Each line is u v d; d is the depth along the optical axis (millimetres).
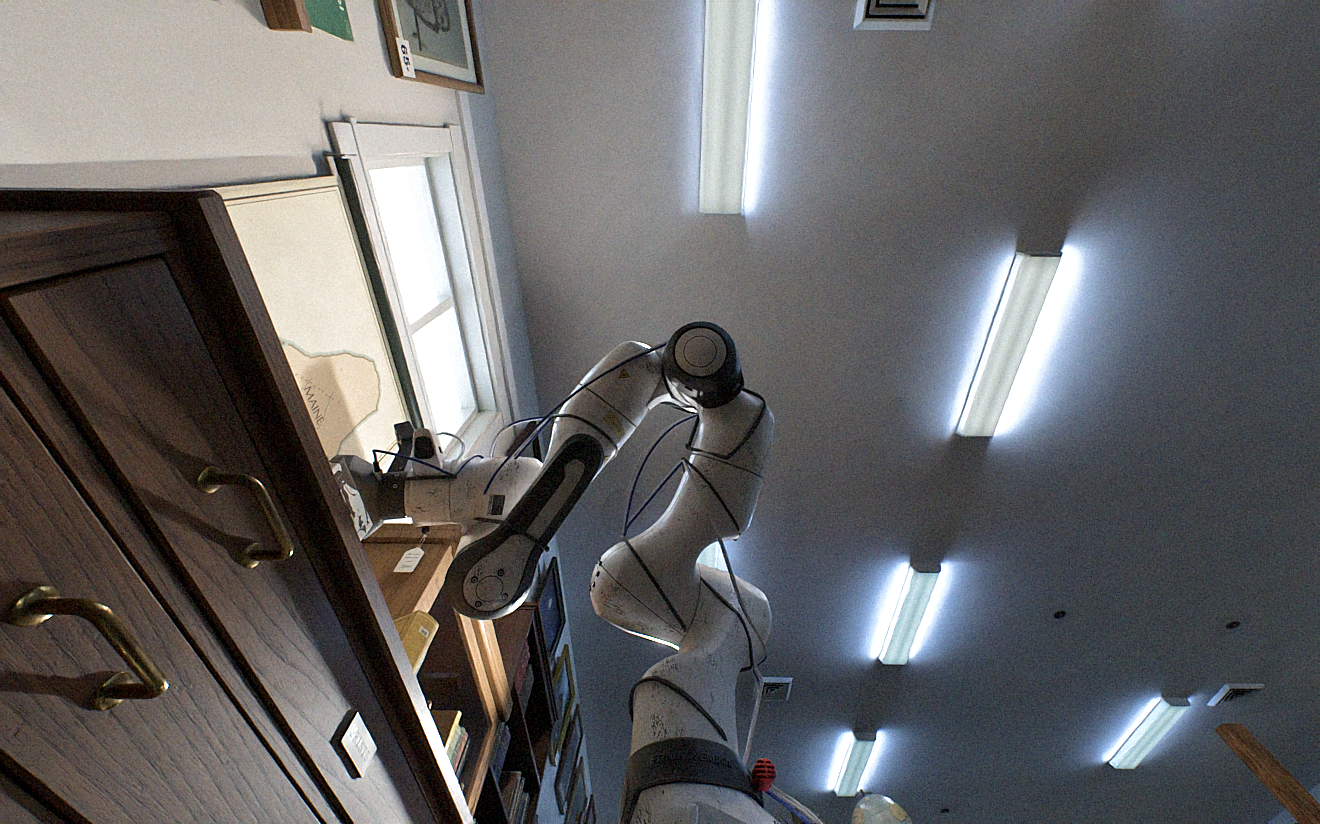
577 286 2791
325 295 1192
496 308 2362
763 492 3498
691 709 473
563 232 2649
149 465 253
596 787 5568
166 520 262
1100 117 2372
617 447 683
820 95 2337
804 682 4581
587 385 666
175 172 856
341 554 385
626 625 591
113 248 236
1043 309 2834
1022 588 3951
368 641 437
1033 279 2681
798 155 2461
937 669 4470
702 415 681
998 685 4580
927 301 2817
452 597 560
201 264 276
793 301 2823
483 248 2219
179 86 861
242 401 310
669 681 494
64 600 207
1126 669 4449
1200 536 3667
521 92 2341
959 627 4187
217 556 292
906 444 3291
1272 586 3918
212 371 288
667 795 410
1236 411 3150
